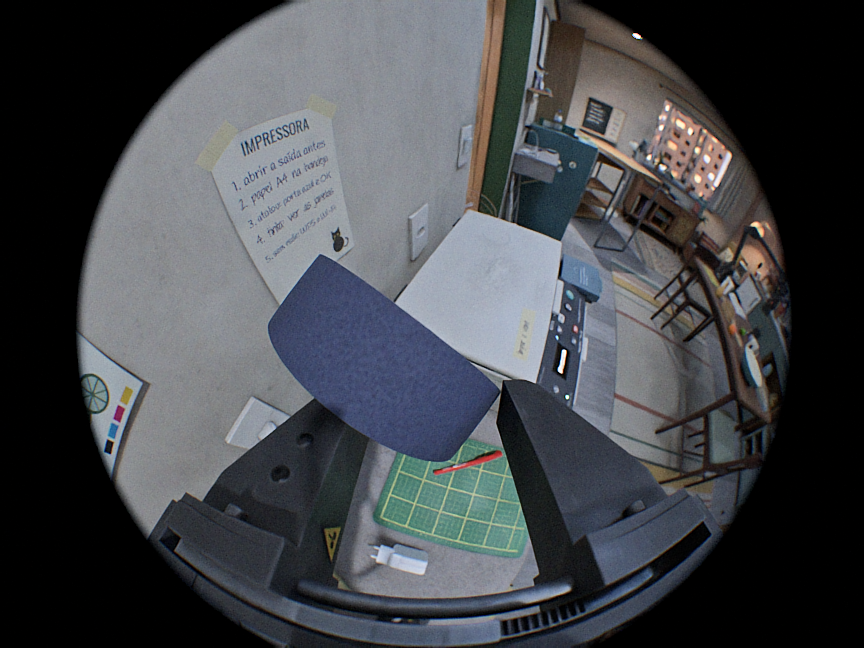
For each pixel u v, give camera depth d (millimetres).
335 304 71
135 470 76
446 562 306
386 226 408
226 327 190
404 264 546
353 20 104
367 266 408
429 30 190
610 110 1777
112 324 66
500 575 285
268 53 77
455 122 442
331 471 56
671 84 851
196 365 162
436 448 80
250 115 111
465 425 87
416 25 166
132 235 68
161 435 120
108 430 53
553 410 77
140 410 96
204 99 64
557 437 65
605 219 2602
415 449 74
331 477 56
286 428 67
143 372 101
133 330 88
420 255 613
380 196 350
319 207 249
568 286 473
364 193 312
